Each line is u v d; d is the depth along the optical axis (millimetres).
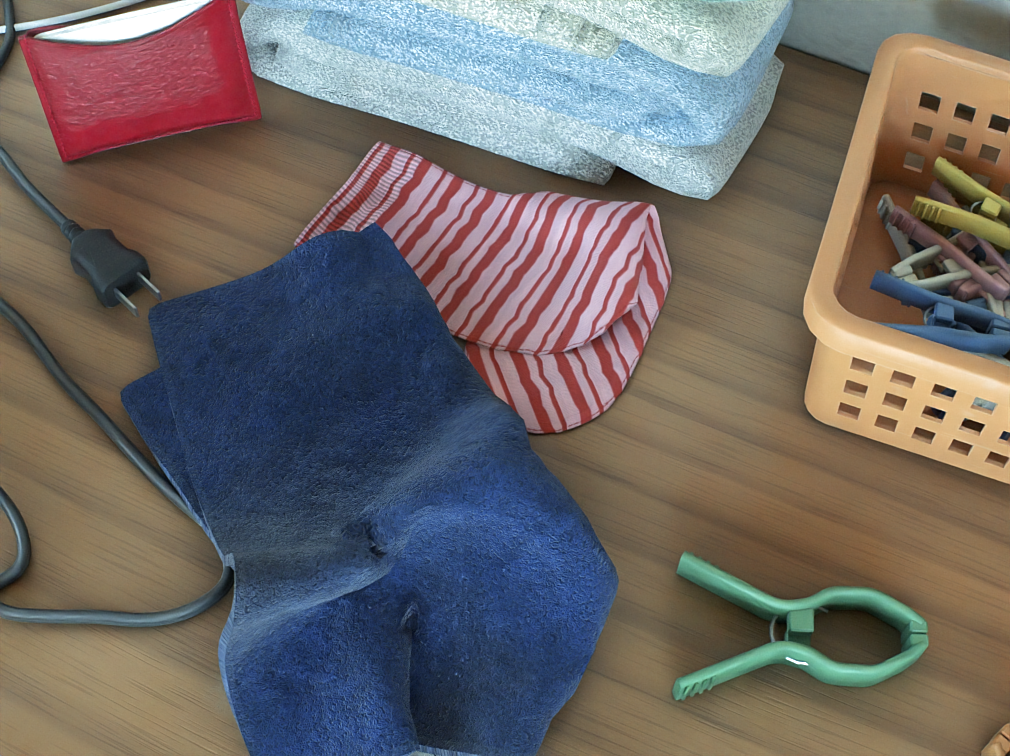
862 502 536
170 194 622
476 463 483
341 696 478
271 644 483
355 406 550
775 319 583
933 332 526
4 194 624
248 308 577
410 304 565
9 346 577
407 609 492
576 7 534
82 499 537
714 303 588
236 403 550
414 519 479
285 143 638
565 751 482
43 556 524
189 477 534
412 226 607
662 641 505
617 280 571
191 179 627
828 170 629
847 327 478
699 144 567
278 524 513
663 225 611
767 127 643
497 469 481
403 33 593
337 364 556
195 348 566
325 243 581
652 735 485
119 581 518
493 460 484
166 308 581
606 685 496
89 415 558
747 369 570
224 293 584
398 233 605
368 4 589
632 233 580
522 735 469
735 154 613
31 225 613
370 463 535
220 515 516
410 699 487
